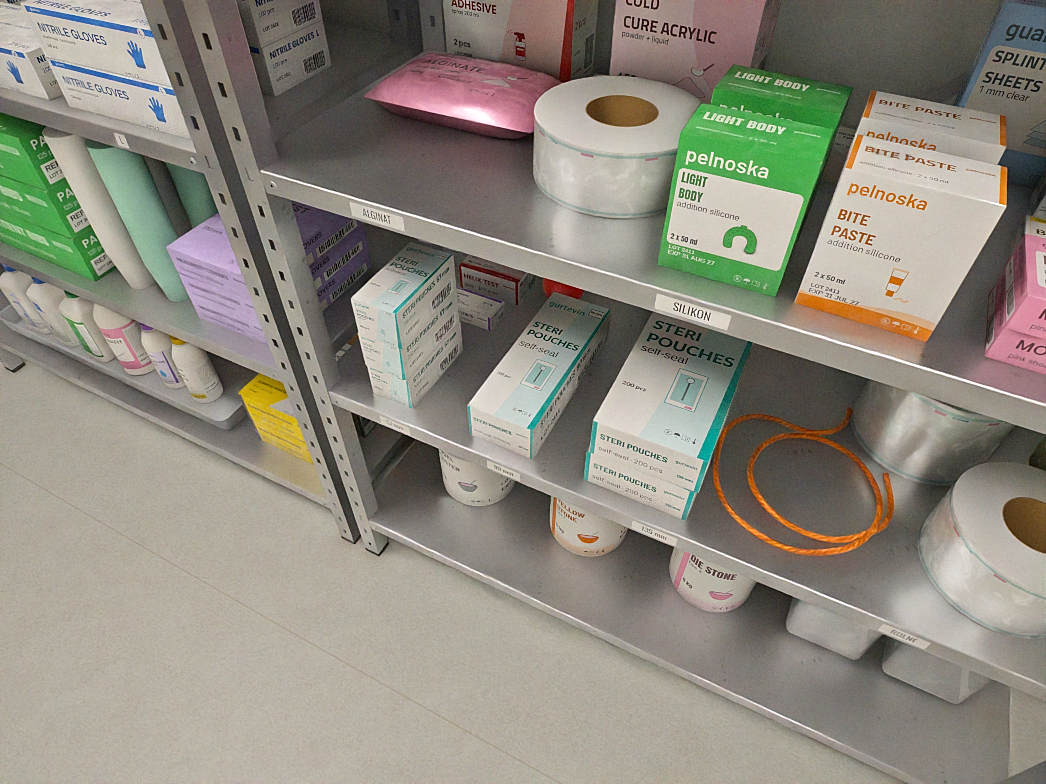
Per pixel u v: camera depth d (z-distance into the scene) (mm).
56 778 1132
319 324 975
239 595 1368
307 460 1423
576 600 1215
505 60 920
